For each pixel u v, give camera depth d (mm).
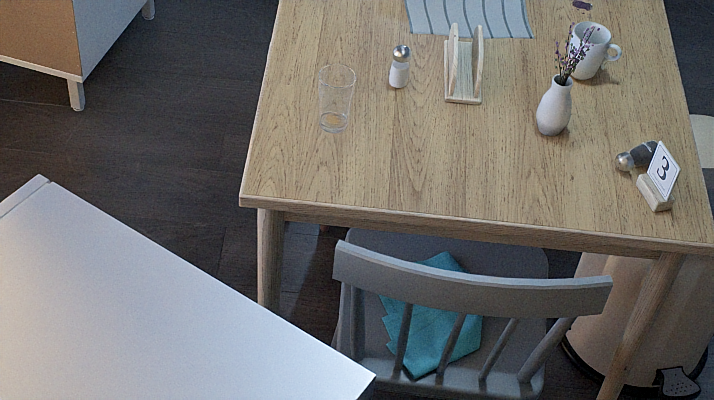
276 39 2026
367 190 1760
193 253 2603
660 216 1770
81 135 2864
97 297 1408
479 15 2130
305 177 1771
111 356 1344
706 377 2458
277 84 1933
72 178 2749
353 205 1735
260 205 1742
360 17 2095
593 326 2354
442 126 1887
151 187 2748
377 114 1896
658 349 2293
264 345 1374
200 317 1398
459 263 2041
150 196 2726
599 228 1740
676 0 3533
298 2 2115
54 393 1300
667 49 2098
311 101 1907
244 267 2584
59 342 1353
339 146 1830
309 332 2462
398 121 1887
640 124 1932
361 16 2098
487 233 1809
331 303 2526
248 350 1367
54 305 1393
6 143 2821
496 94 1961
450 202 1756
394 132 1866
